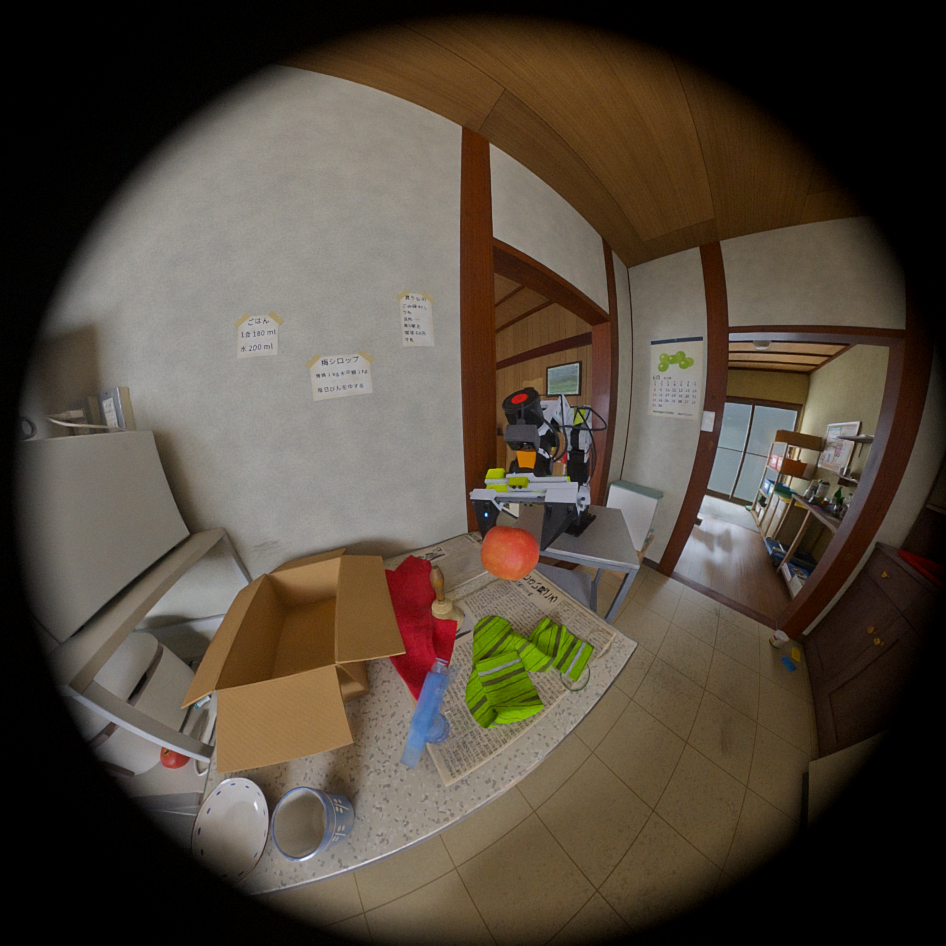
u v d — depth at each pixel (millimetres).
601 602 1072
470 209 342
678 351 842
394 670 260
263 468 328
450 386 537
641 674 601
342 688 184
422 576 482
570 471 641
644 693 516
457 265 415
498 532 257
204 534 239
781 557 789
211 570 268
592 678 237
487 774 123
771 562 907
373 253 298
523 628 353
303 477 390
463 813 79
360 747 134
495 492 322
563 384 1704
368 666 258
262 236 144
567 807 209
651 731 364
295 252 205
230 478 282
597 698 203
